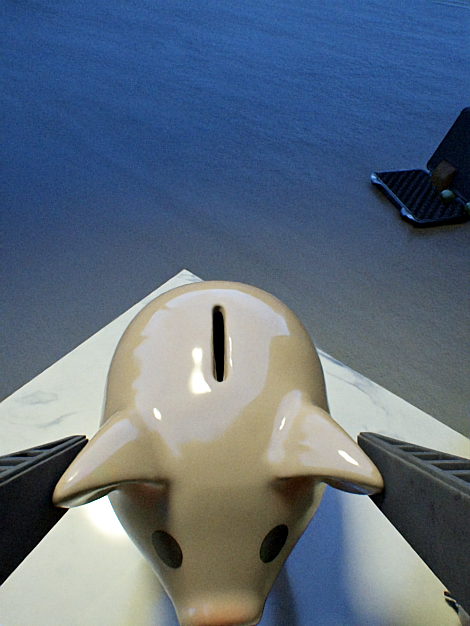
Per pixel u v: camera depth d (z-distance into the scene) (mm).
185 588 127
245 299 160
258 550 127
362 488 108
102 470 104
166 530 125
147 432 121
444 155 2025
